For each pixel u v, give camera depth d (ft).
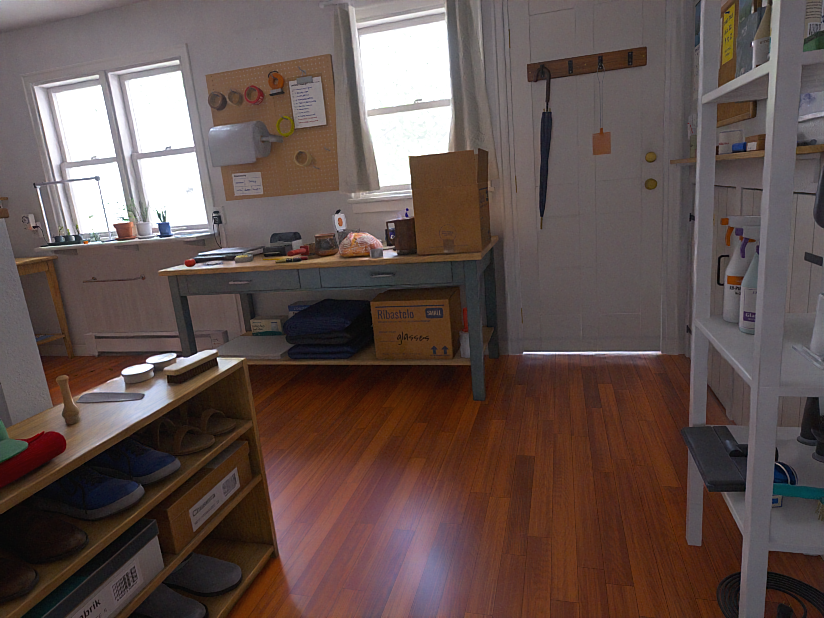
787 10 2.621
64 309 13.606
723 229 7.391
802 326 4.042
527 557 5.029
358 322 9.706
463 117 9.843
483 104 9.638
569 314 10.399
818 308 3.339
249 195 11.388
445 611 4.485
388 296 9.126
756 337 3.076
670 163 8.951
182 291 9.691
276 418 8.739
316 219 11.223
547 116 9.400
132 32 11.284
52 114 12.659
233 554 5.206
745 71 5.413
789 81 2.688
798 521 3.429
